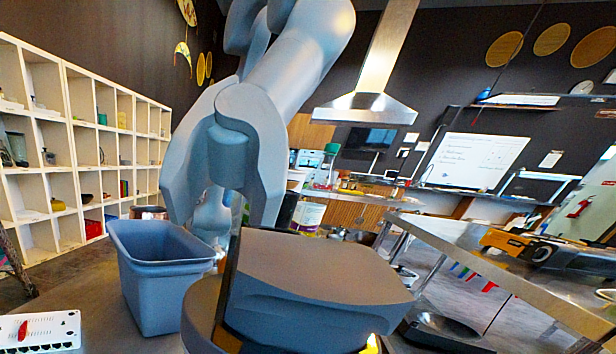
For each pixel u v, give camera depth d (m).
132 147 3.379
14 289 2.016
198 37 4.931
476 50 4.785
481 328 2.172
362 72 3.936
